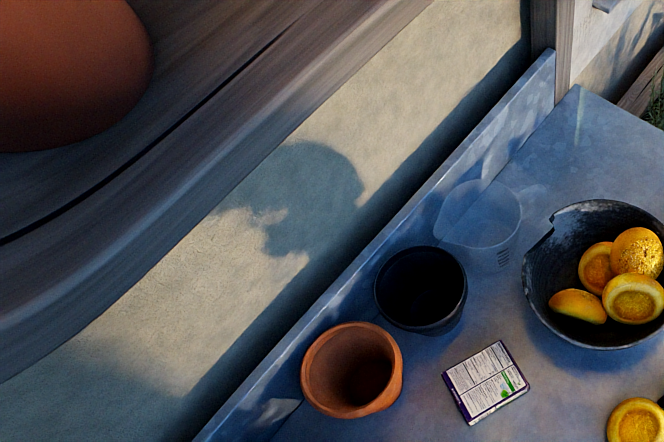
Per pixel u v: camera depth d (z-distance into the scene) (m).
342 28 0.222
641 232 0.632
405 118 0.622
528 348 0.690
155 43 0.217
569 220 0.672
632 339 0.632
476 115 0.758
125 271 0.192
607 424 0.632
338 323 0.633
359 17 0.225
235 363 0.601
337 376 0.633
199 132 0.202
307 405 0.658
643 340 0.595
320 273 0.647
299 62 0.215
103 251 0.183
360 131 0.568
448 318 0.604
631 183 0.786
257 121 0.206
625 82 1.281
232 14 0.224
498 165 0.773
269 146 0.218
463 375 0.645
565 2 0.676
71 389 0.440
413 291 0.698
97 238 0.185
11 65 0.175
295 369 0.608
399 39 0.541
